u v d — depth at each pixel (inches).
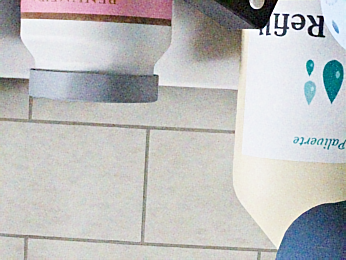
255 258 22.17
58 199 22.06
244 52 18.08
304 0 17.19
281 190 17.68
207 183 21.97
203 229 22.10
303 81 17.35
